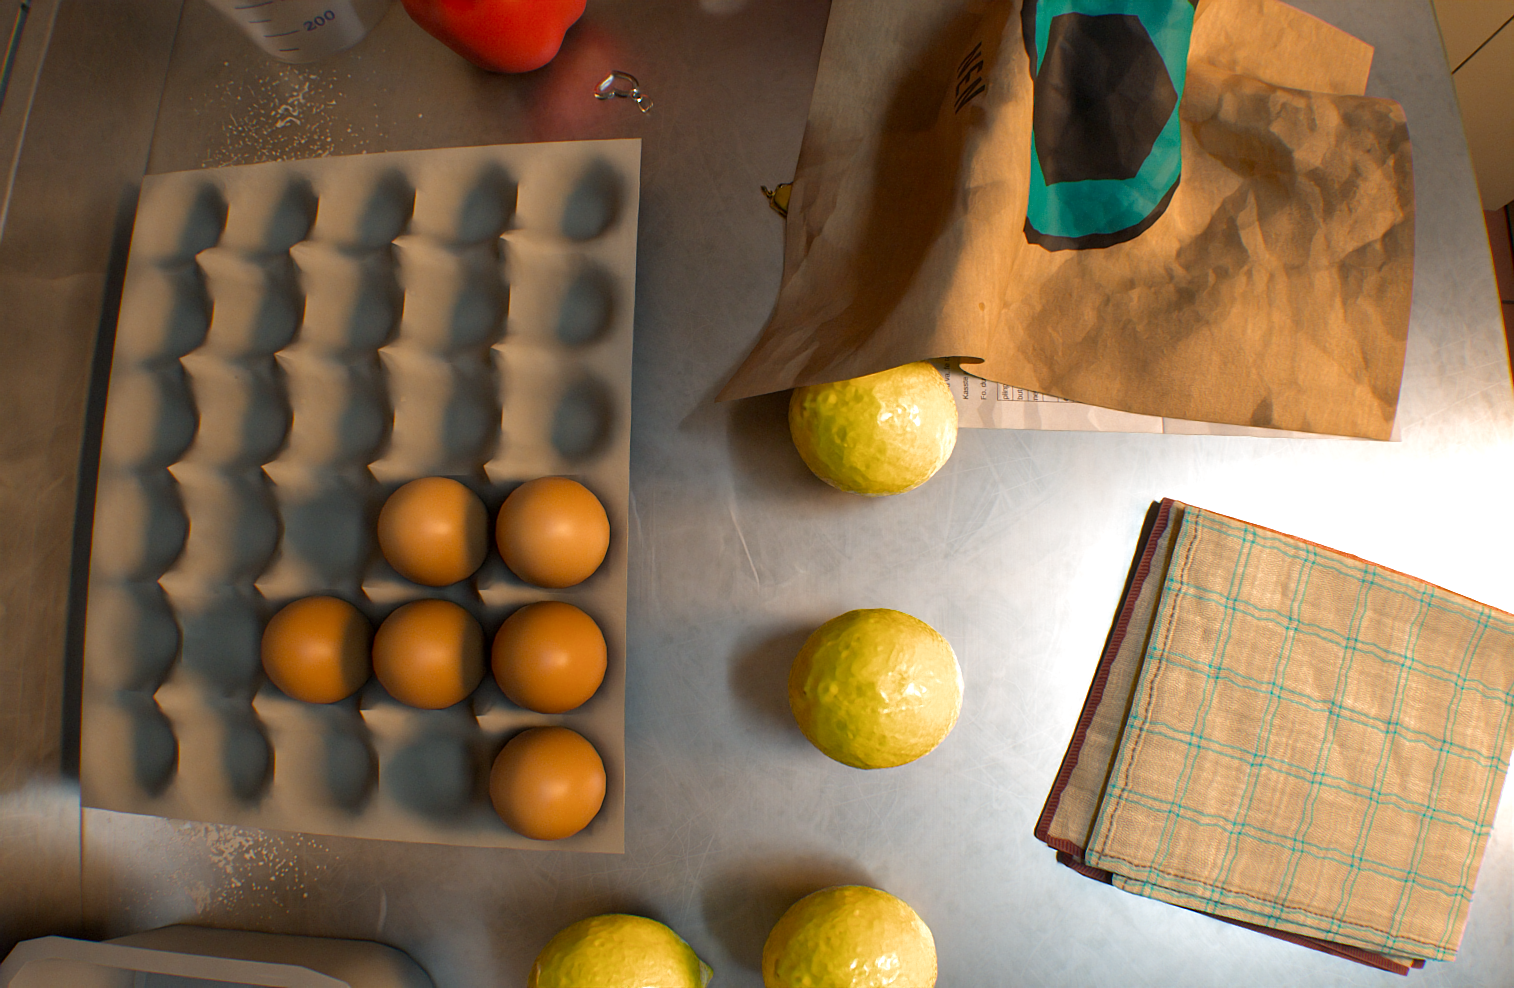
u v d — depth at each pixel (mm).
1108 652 387
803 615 397
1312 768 365
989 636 393
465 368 398
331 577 389
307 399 399
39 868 357
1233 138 403
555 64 444
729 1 446
